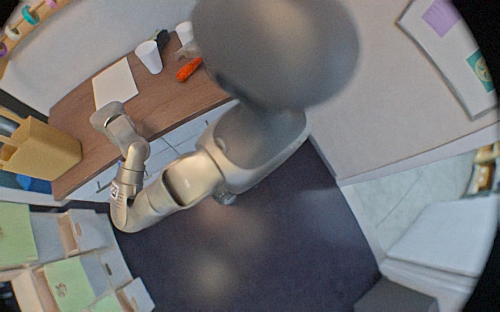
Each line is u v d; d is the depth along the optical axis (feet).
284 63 0.261
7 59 0.826
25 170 1.050
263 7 0.224
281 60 0.259
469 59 0.690
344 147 3.561
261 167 0.798
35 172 1.171
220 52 0.328
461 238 1.976
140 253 3.956
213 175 0.794
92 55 1.678
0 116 3.924
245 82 0.341
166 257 3.951
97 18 1.315
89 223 2.964
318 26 0.217
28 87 1.311
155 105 1.715
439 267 2.012
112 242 3.837
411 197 4.267
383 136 2.419
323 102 0.326
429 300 1.871
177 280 3.795
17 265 1.182
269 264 3.920
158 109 1.701
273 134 0.711
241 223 4.197
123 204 0.940
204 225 4.183
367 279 3.677
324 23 0.216
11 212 1.276
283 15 0.219
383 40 1.579
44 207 3.605
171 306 3.588
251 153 0.751
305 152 4.672
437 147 1.497
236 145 0.766
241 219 4.223
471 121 0.938
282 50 0.248
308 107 0.327
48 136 1.118
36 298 1.249
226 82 0.572
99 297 2.427
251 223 4.196
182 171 0.787
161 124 1.653
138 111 1.701
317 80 0.271
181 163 0.788
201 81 1.788
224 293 3.722
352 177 3.676
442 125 1.342
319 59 0.245
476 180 3.936
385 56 1.694
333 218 4.192
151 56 1.552
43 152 1.091
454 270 1.621
